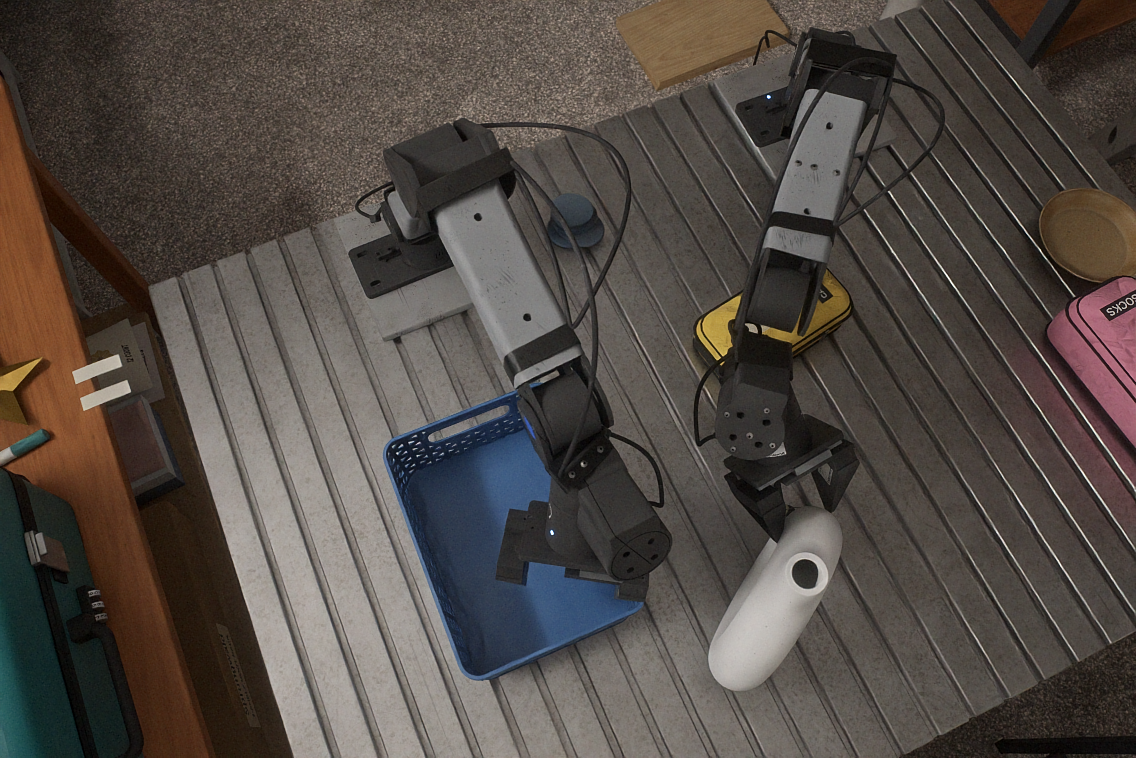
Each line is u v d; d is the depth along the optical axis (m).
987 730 1.682
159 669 0.989
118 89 2.241
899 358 1.127
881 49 1.319
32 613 0.851
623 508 0.704
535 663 0.993
